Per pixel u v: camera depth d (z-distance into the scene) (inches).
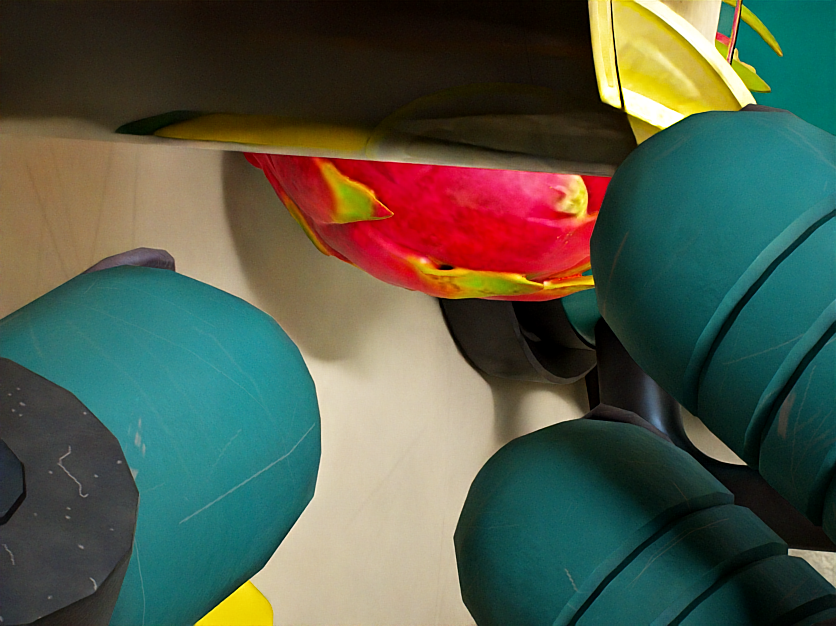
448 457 25.05
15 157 15.96
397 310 23.18
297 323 20.83
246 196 19.56
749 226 6.59
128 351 7.10
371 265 18.12
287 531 7.52
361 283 22.20
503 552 7.60
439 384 24.56
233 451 7.13
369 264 18.12
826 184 6.65
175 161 18.25
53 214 16.52
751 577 7.37
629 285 6.84
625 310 6.89
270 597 20.84
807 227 6.59
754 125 6.84
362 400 22.51
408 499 23.99
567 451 7.68
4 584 6.10
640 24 9.72
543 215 17.17
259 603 17.71
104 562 6.29
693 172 6.74
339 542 22.29
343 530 22.36
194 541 6.96
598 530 7.46
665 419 23.58
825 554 30.64
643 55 9.81
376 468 23.04
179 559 6.90
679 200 6.72
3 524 6.28
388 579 23.65
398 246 17.82
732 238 6.60
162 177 18.07
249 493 7.19
